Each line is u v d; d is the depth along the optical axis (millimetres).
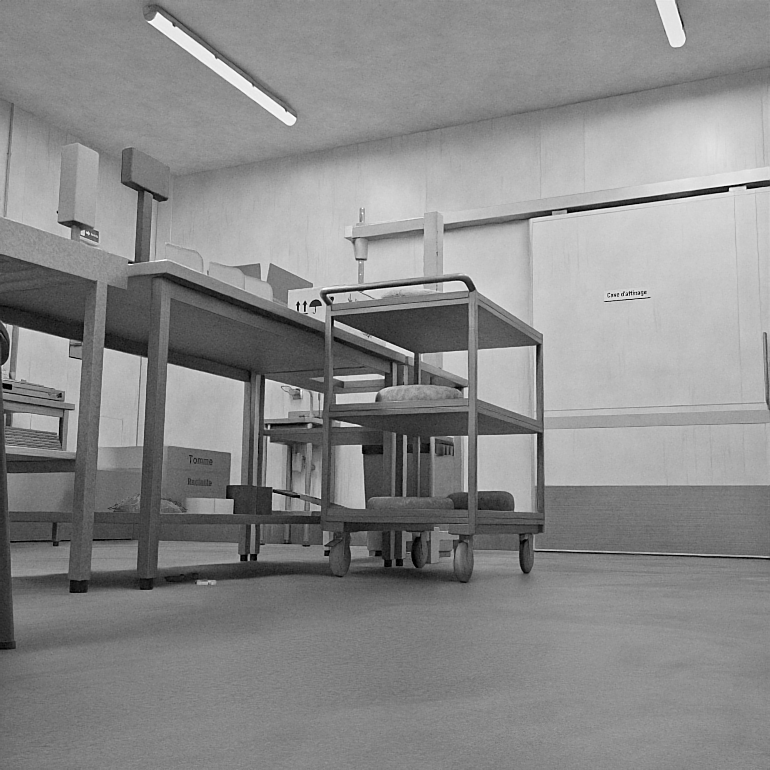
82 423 2356
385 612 1919
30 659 1238
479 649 1390
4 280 2536
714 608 2139
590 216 6006
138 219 2942
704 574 3580
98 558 4142
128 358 7263
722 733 862
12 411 5912
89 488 2338
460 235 6508
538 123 6363
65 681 1078
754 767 744
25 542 6363
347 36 5442
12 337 6289
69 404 5753
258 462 4172
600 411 5808
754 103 5752
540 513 3499
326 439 3118
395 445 3820
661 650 1415
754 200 5575
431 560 4078
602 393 5818
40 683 1064
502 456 6157
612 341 5834
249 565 3709
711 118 5854
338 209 6980
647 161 5996
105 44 5584
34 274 2481
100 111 6506
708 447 5501
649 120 6026
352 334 3453
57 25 5380
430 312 3094
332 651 1346
